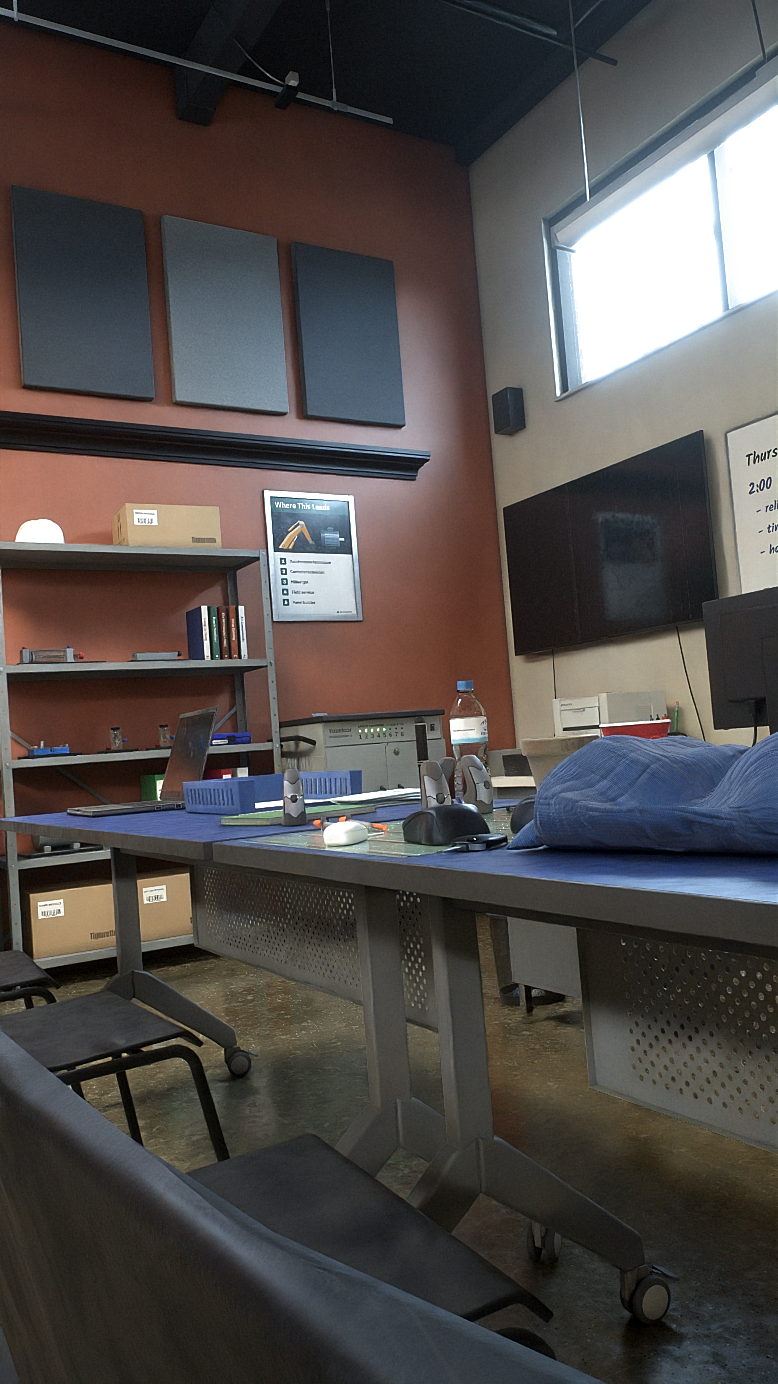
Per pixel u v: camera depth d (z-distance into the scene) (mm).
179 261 5081
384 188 5797
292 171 5505
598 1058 1414
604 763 912
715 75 4539
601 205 3892
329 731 4679
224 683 5071
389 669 5554
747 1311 1515
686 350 4741
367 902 1563
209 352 5122
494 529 5990
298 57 5189
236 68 4856
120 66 5063
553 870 800
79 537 4771
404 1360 89
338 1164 1022
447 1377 86
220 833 1493
